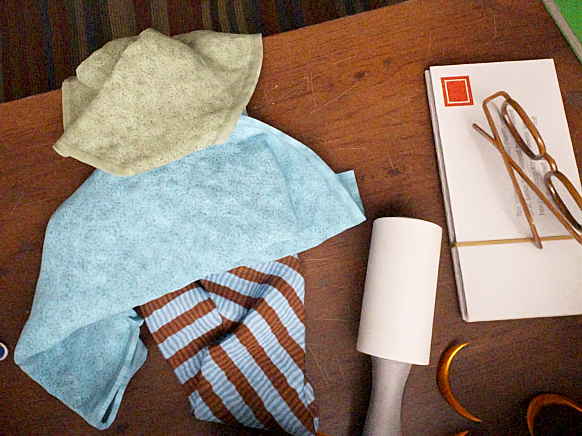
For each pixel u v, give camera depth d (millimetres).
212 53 374
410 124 365
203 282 326
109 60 349
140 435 313
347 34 384
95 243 300
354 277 337
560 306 319
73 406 294
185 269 305
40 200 352
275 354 315
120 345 304
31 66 1325
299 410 297
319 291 335
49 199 352
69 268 296
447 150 346
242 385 302
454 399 308
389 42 382
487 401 318
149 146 320
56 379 308
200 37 383
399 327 280
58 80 1313
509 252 328
